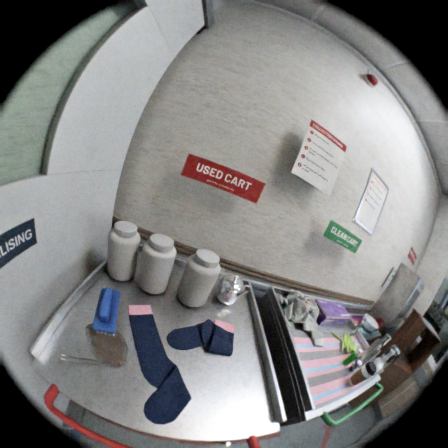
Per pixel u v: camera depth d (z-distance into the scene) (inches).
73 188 11.93
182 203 24.87
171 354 11.29
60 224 11.35
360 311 33.83
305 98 18.11
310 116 19.40
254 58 15.30
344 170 22.54
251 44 13.66
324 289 31.73
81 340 7.71
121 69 7.99
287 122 20.14
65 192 10.83
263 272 29.28
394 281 31.98
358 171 22.37
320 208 25.22
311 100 18.14
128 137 18.08
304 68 15.28
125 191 23.82
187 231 26.54
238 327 17.49
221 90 18.26
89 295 12.24
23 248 6.05
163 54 11.16
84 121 8.82
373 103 15.58
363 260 29.67
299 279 30.53
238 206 25.16
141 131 20.33
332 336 19.57
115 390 5.69
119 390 5.89
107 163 16.43
